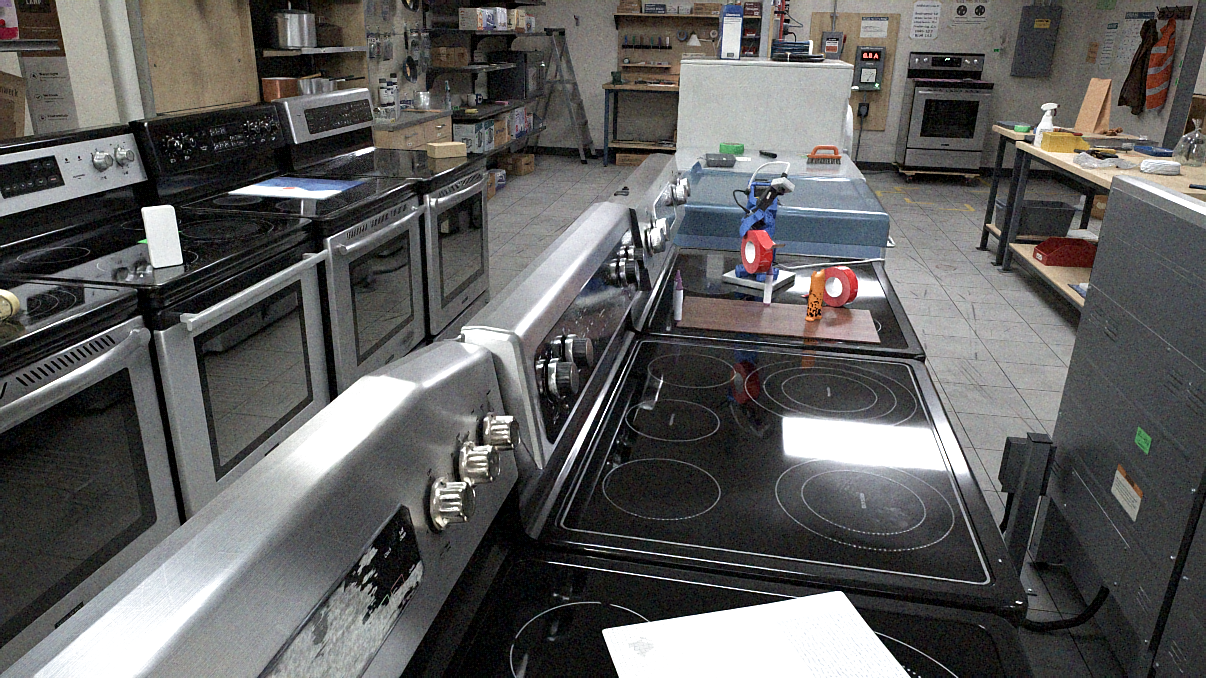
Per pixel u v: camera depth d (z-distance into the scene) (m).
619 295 1.462
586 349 1.091
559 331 1.084
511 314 0.990
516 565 0.975
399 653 0.673
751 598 0.928
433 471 0.761
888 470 1.206
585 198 7.738
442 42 7.222
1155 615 1.775
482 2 7.805
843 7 9.156
